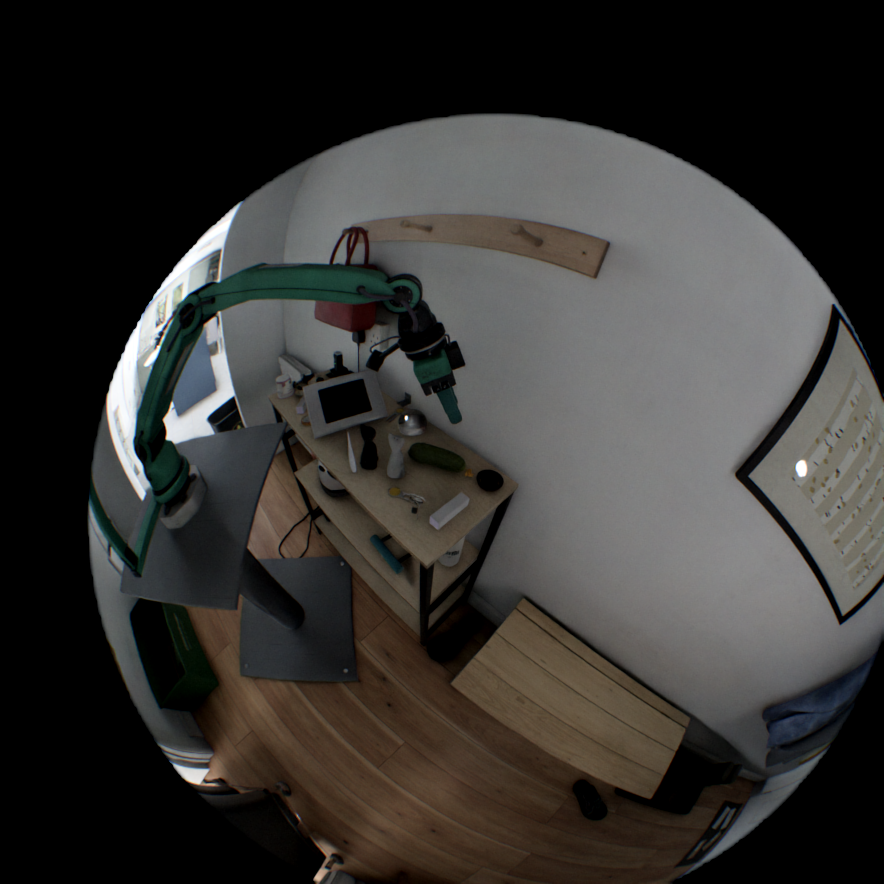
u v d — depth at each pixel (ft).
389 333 2.269
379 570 2.886
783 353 0.682
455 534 1.911
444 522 1.907
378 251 1.670
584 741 2.329
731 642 1.796
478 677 2.601
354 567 3.992
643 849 1.820
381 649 3.790
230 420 4.296
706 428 1.246
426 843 1.954
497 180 0.839
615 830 2.305
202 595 1.063
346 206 1.336
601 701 2.648
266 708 2.605
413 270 1.672
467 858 1.849
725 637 1.824
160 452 0.900
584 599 2.774
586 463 1.914
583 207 0.806
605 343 1.343
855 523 0.629
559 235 0.984
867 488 0.475
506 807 2.624
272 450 1.850
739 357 0.894
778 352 0.704
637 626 2.493
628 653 2.826
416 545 1.792
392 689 3.474
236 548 1.327
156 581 0.901
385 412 2.329
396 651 3.836
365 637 3.828
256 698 2.625
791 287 0.372
